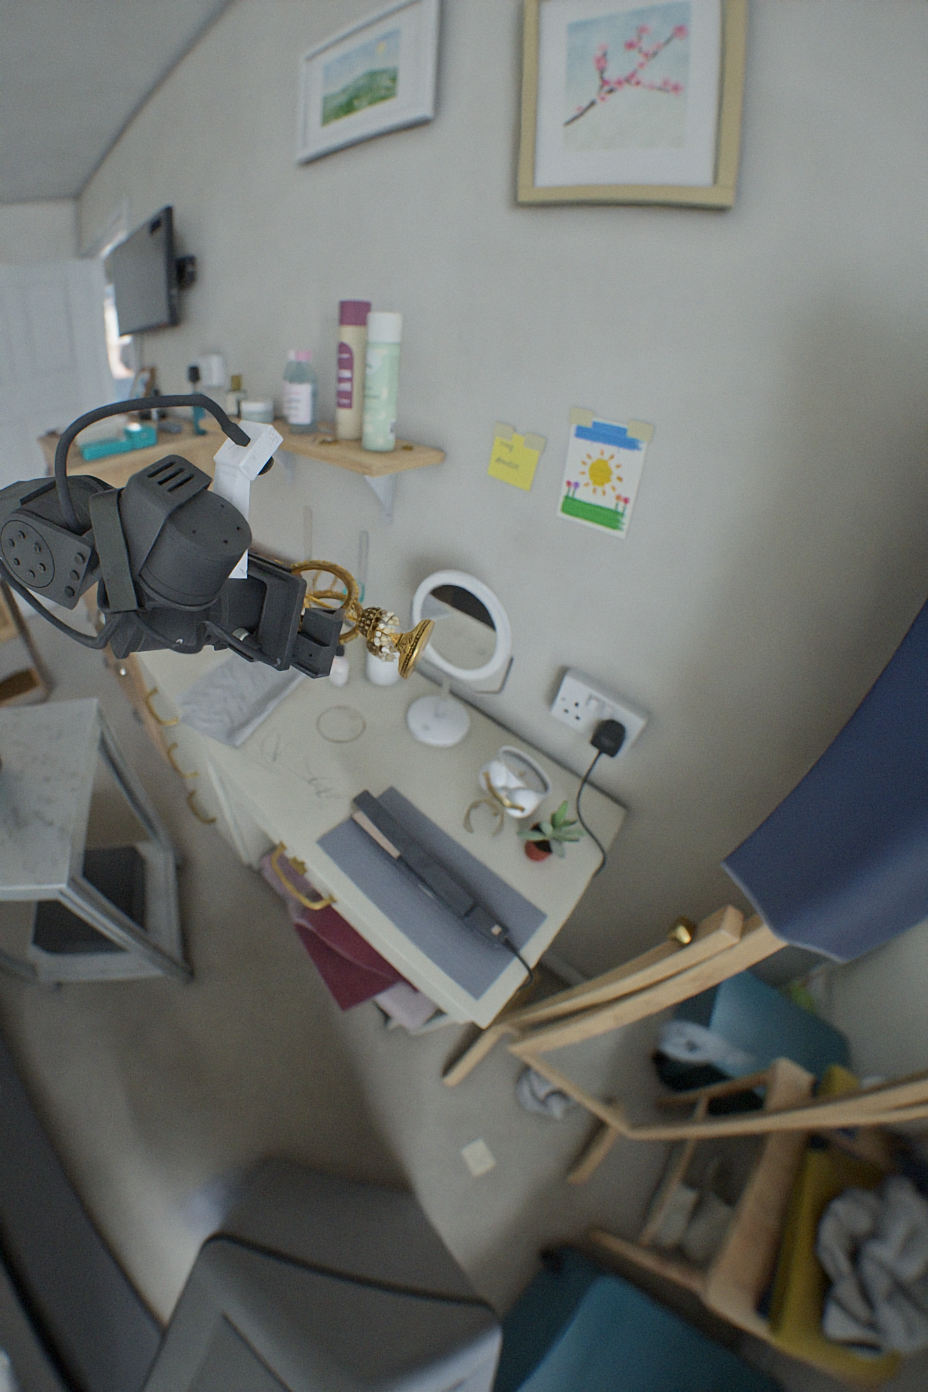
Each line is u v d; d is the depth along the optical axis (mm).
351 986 643
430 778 708
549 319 462
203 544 218
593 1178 490
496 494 643
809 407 286
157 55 568
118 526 210
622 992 444
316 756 739
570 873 555
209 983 943
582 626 617
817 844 240
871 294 189
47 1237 264
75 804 610
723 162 211
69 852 541
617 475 490
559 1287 266
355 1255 247
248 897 1174
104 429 1097
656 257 331
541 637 682
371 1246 275
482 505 670
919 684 169
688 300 331
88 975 805
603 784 682
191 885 1185
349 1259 236
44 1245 245
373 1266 226
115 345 4323
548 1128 617
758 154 194
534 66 260
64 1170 457
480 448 629
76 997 835
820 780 246
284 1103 698
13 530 219
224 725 782
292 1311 131
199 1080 721
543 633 676
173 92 683
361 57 373
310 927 691
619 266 366
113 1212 407
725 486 392
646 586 518
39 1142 464
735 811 496
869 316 200
